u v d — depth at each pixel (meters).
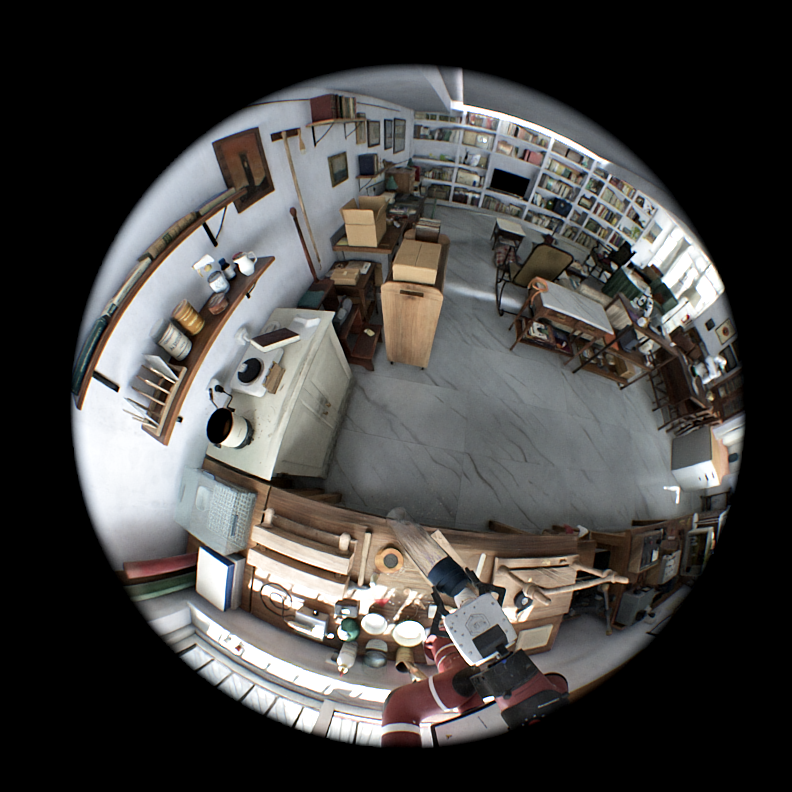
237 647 0.335
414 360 1.849
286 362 1.009
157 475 0.517
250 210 0.678
